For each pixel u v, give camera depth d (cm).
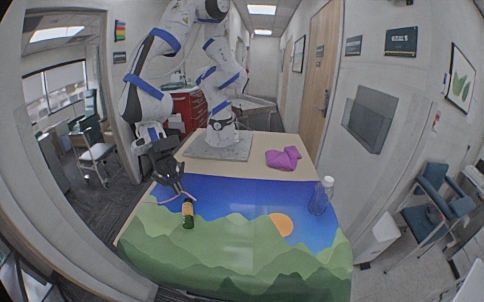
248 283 28.2
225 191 54.1
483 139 54.3
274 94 643.0
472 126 53.8
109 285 35.2
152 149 42.4
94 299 40.3
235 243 37.0
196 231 38.8
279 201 51.4
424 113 34.1
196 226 40.4
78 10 35.5
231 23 228.9
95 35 181.4
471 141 61.0
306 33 173.0
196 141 82.3
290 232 40.9
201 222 41.8
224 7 37.6
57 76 144.9
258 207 48.6
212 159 71.0
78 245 27.4
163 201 46.5
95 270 31.2
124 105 31.1
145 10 112.7
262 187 57.1
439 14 14.3
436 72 26.2
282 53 438.6
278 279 28.7
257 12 263.9
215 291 29.5
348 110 86.4
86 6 39.2
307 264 31.6
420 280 60.6
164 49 34.0
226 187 55.9
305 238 38.9
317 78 142.6
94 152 142.6
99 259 36.0
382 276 80.6
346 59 83.6
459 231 73.0
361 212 64.5
